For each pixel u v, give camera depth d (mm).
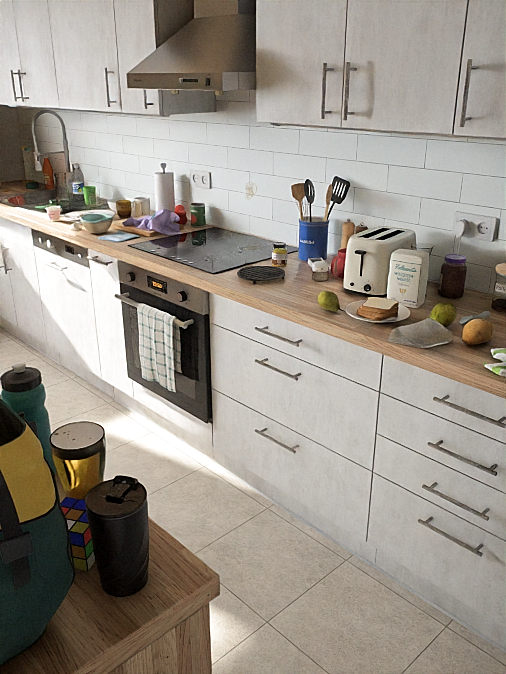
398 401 1838
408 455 1866
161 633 879
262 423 2348
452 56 1698
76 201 3772
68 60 3127
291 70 2114
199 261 2518
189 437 2890
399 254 1985
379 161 2332
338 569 2199
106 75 2849
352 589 2113
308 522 2409
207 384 2535
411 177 2252
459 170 2111
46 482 715
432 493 1837
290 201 2717
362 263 2081
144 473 2736
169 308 2556
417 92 1801
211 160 3025
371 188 2390
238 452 2516
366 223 2452
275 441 2251
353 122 1988
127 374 2977
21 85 3488
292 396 2181
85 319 3207
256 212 2892
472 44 1650
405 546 1975
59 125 4015
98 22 2853
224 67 2155
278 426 2283
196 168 3124
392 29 1805
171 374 2557
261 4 2133
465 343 1753
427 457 1817
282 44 2113
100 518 835
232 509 2505
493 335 1805
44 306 3545
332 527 2313
